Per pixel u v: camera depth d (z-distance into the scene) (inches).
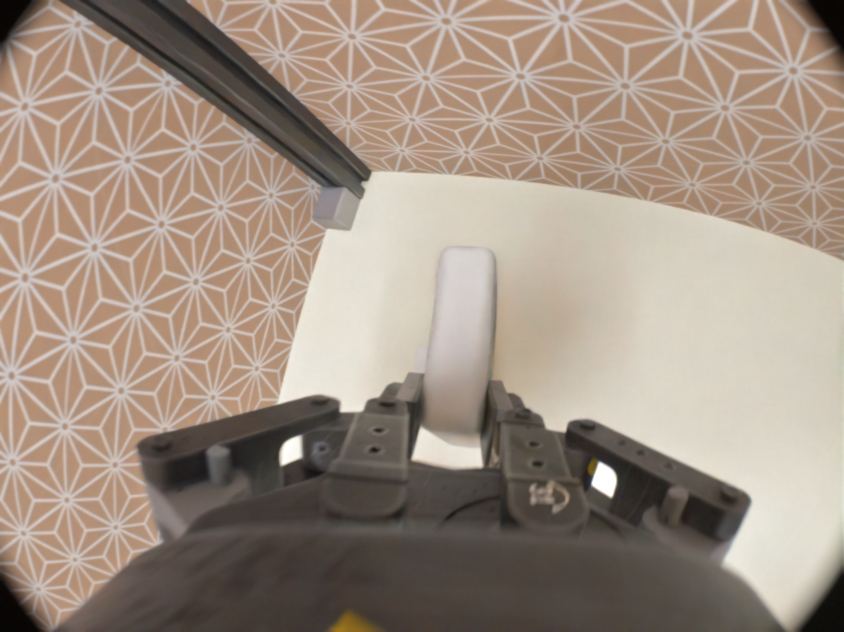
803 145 3.99
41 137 3.96
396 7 5.19
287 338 12.45
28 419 4.58
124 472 7.08
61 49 3.47
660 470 2.68
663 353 8.32
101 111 5.08
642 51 4.45
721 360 7.61
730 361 7.49
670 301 8.47
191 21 5.27
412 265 11.53
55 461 5.17
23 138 3.56
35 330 4.78
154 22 4.52
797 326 6.66
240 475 2.78
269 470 3.18
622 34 4.30
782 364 6.74
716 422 7.35
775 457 6.29
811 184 4.70
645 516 2.44
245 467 2.94
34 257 4.55
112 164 5.80
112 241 6.31
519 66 6.03
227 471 2.59
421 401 4.99
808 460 5.69
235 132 8.63
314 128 9.79
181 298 8.41
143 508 7.58
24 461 4.33
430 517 2.21
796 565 4.80
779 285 7.10
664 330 8.42
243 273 10.19
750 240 7.67
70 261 5.41
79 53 3.93
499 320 10.20
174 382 8.54
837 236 5.39
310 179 11.77
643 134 6.58
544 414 9.24
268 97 8.28
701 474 2.49
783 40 2.41
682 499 2.20
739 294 7.65
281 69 7.60
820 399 5.89
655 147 6.80
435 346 5.18
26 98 3.25
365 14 5.48
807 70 2.51
